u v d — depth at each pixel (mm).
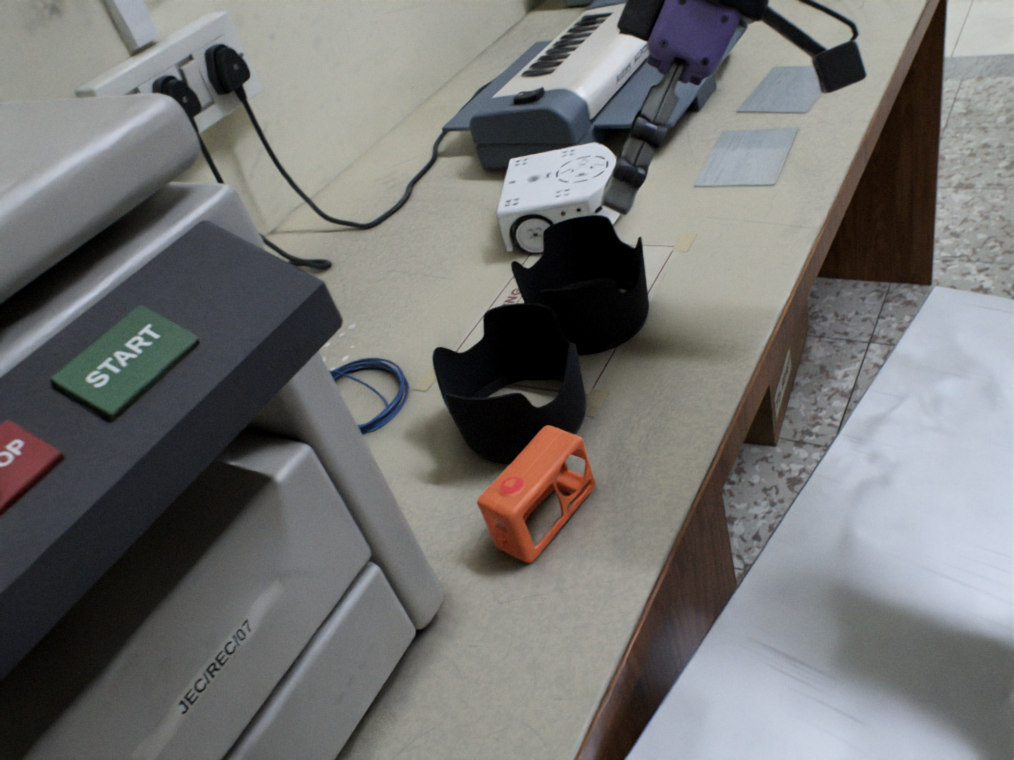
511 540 509
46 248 281
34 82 753
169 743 345
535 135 890
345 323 794
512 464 522
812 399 1610
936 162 1593
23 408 264
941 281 1770
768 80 949
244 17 931
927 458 546
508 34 1329
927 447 552
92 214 292
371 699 452
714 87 966
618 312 638
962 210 1936
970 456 538
